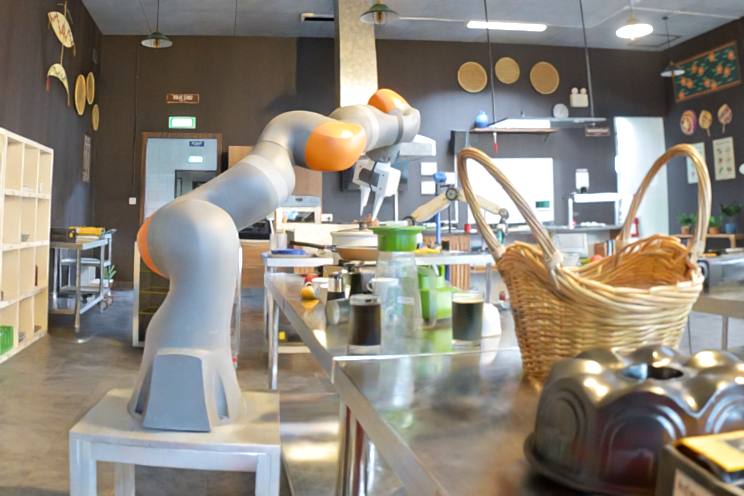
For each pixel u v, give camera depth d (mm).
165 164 13736
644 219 9284
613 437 424
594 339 715
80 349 4504
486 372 949
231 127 8951
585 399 464
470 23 8011
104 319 5914
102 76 9135
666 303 657
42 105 6137
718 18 7167
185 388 1074
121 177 8863
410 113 1691
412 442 653
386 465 1859
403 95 8969
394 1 7507
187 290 1144
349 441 1038
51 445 2475
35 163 4887
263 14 8188
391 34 8887
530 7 7422
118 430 1050
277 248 4454
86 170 8234
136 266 4766
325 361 1202
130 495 1308
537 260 820
